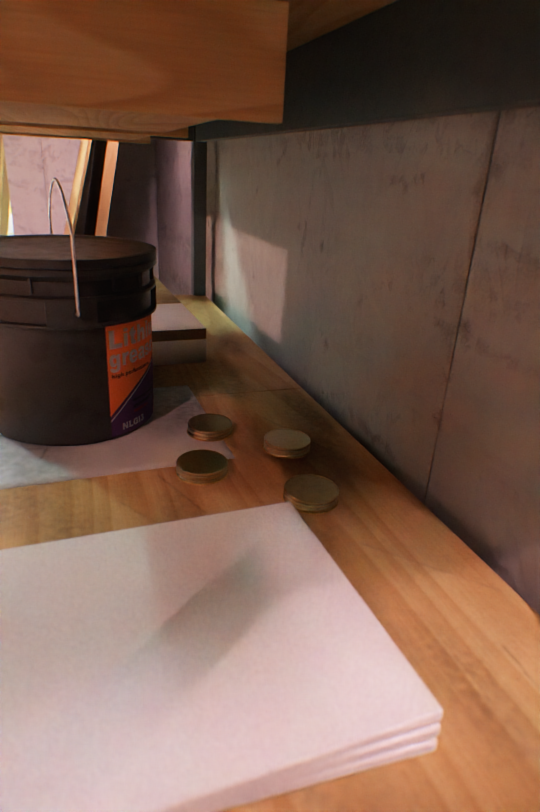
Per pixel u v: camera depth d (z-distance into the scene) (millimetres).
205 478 727
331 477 765
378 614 531
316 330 1065
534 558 583
